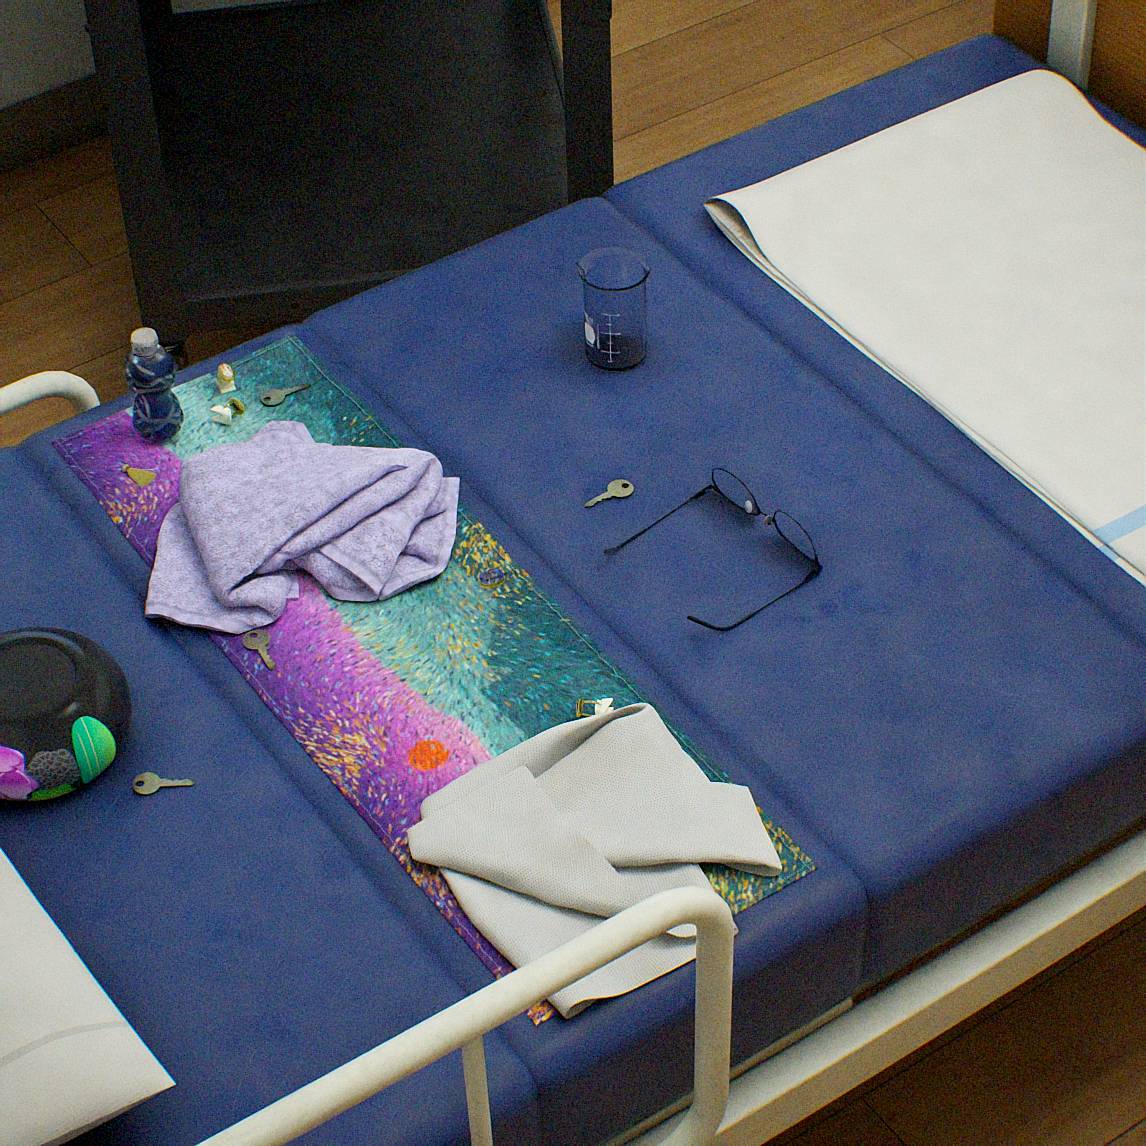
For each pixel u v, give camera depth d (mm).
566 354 2404
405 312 2456
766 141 2648
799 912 1925
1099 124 2649
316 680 2106
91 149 3601
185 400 2369
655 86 3673
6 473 2304
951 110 2626
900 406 2337
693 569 2190
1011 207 2548
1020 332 2404
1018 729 2047
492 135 3254
